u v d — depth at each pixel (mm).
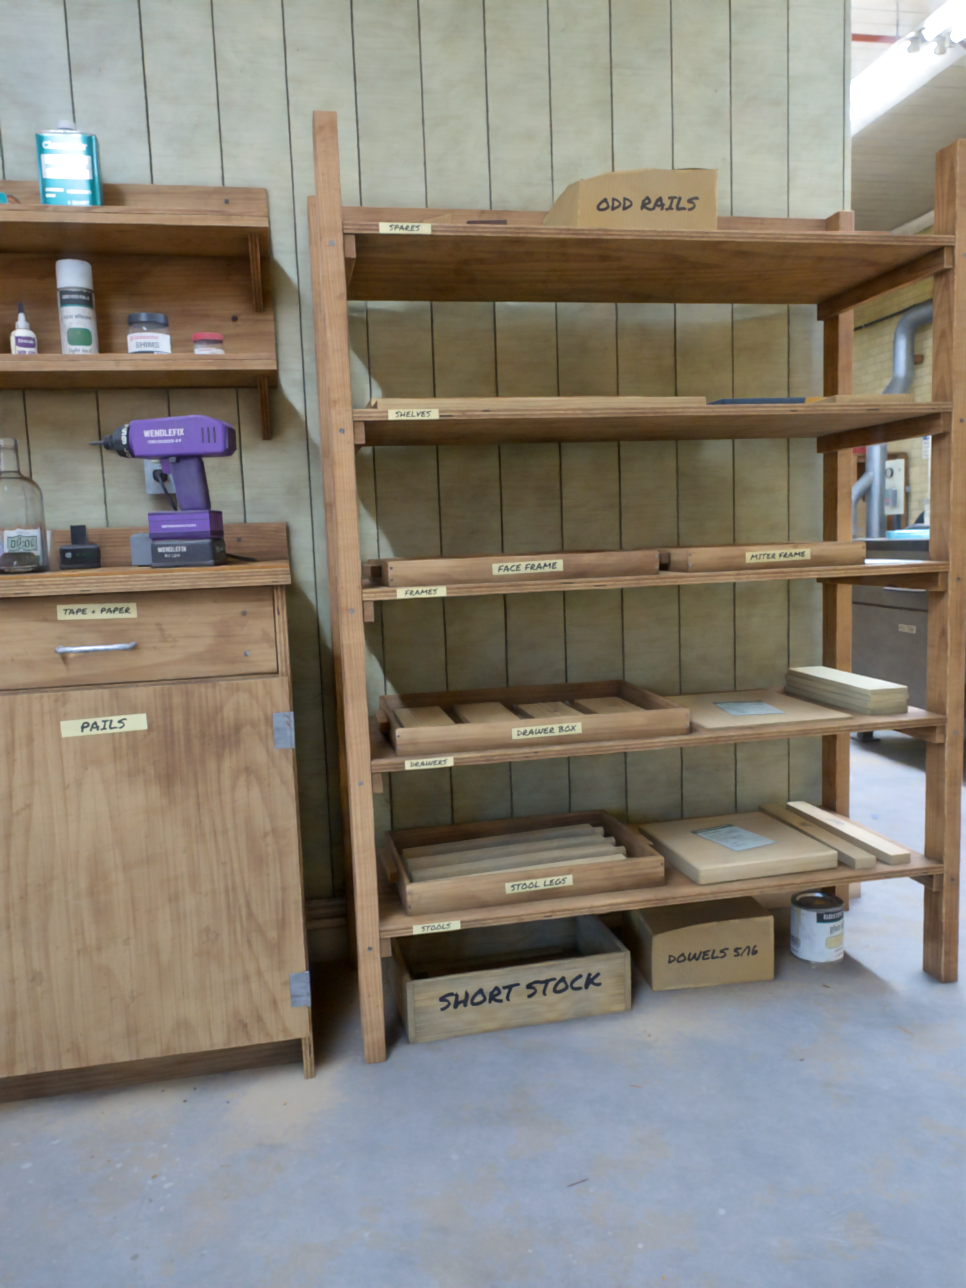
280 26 1959
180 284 1962
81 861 1555
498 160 2071
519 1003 1829
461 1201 1361
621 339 2164
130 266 1941
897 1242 1252
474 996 1807
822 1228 1282
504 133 2067
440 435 1886
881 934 2187
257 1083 1679
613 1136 1494
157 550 1615
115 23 1901
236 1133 1539
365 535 2101
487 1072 1686
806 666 2340
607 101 2103
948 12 3405
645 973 1998
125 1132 1553
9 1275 1254
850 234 1735
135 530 1990
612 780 2274
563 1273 1221
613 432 1957
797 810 2256
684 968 1959
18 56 1875
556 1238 1283
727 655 2296
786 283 2009
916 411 1798
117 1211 1368
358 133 2011
